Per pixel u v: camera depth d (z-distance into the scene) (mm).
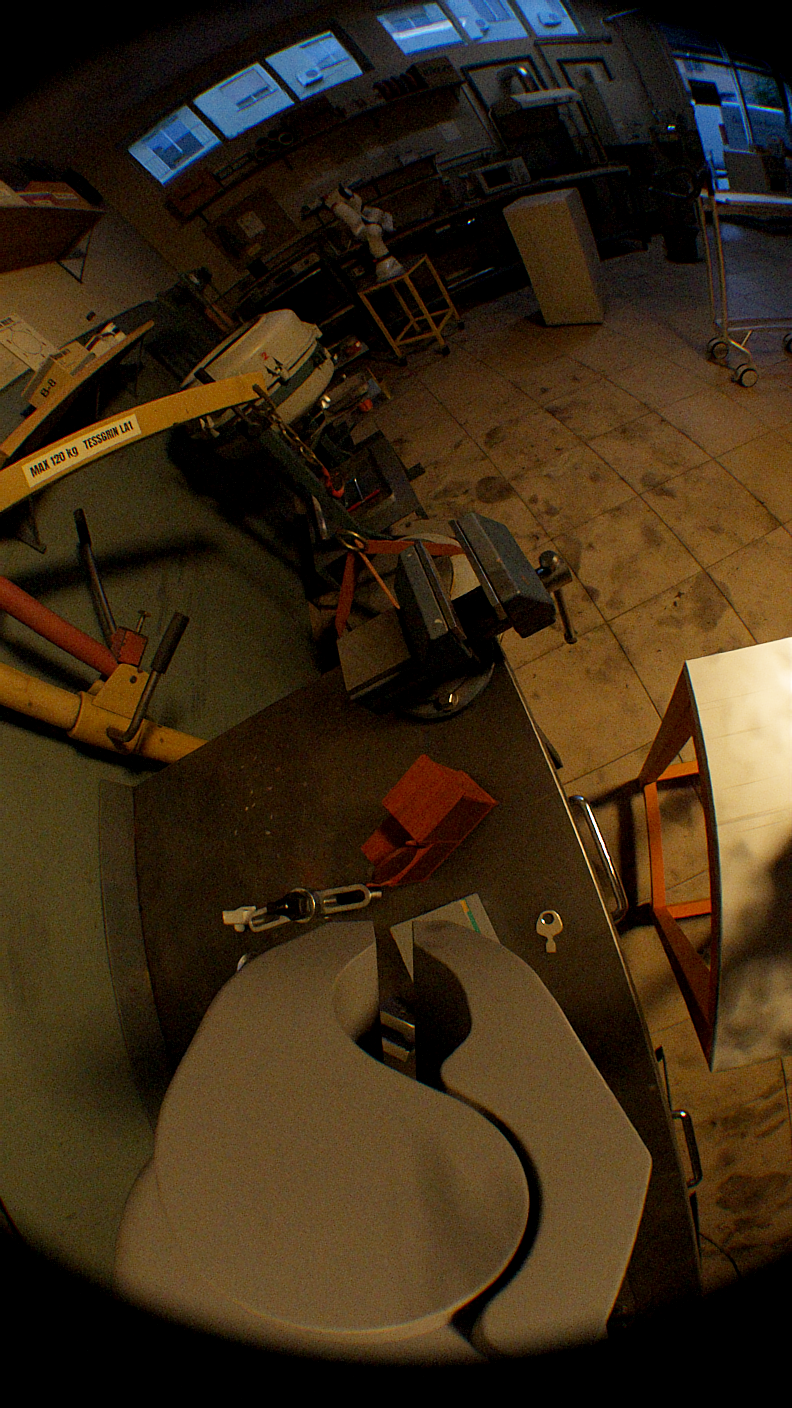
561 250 1421
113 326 833
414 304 2531
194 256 1932
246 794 491
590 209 2067
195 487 1305
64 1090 218
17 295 552
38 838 434
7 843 379
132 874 539
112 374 995
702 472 1226
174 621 531
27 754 477
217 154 1199
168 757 657
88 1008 346
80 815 527
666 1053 645
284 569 1706
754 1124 374
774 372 1172
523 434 1713
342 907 314
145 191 1242
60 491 711
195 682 955
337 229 2105
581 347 1805
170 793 570
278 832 447
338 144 1399
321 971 73
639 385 1516
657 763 632
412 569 338
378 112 1169
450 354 2348
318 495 1186
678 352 1482
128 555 887
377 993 91
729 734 284
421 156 1546
